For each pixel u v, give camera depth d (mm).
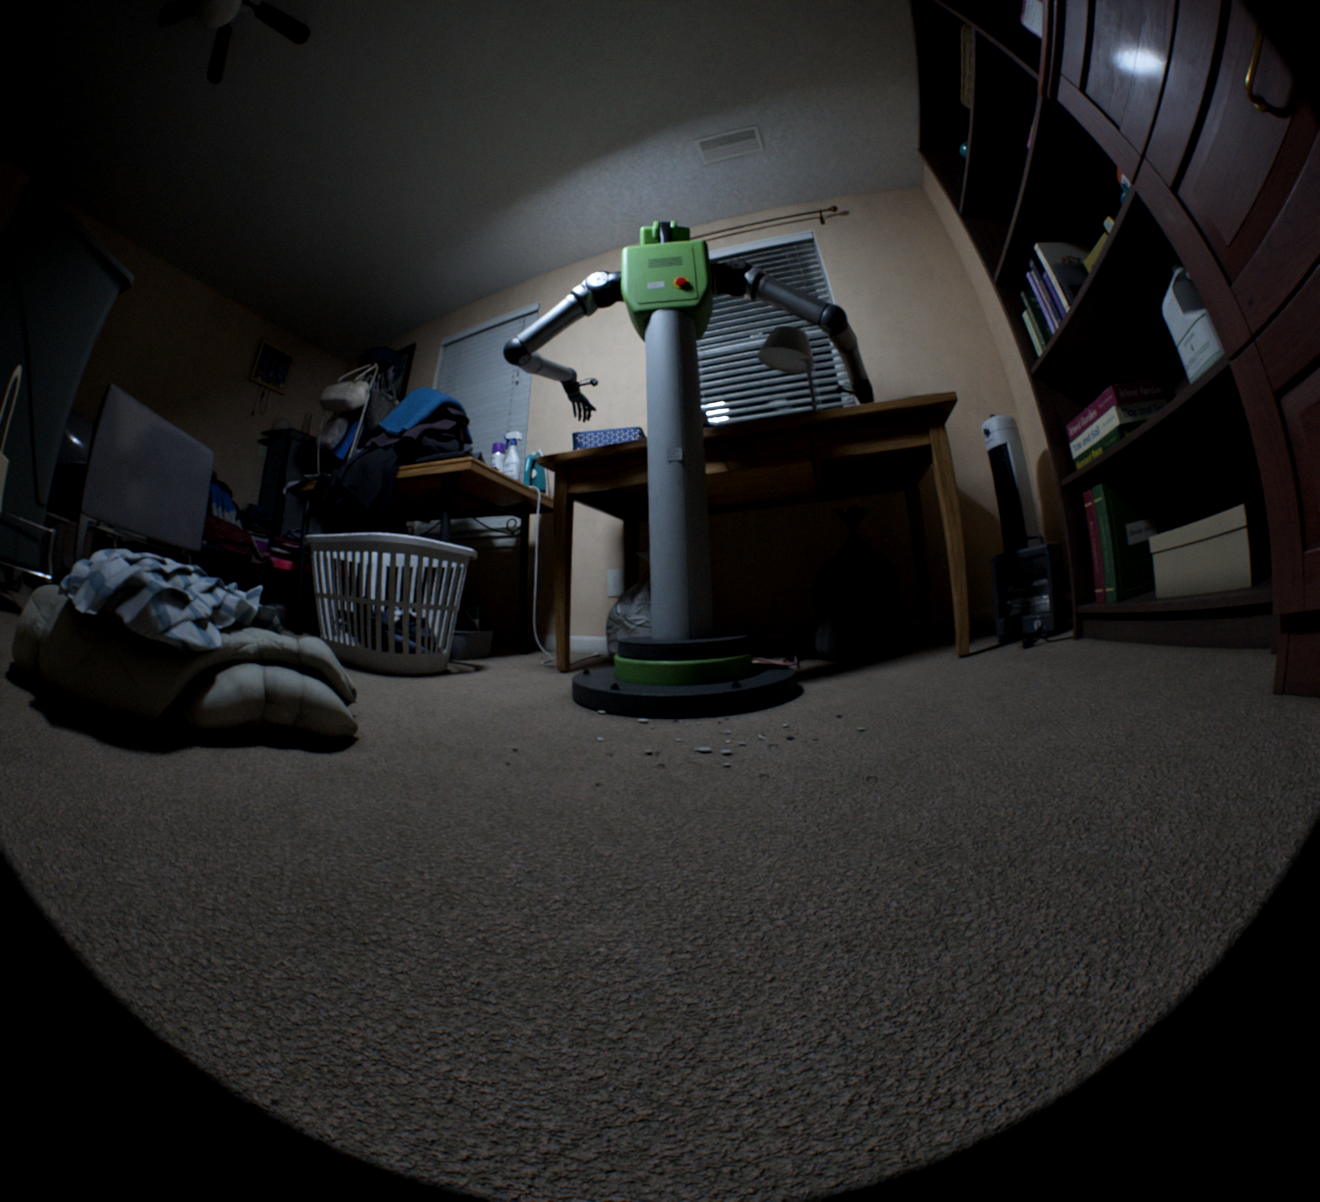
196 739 289
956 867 183
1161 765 147
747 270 1383
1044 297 883
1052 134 543
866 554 1445
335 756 413
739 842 303
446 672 1265
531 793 419
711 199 2417
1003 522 1356
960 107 1056
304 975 66
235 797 218
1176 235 215
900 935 133
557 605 1508
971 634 1416
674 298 1308
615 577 2201
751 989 117
